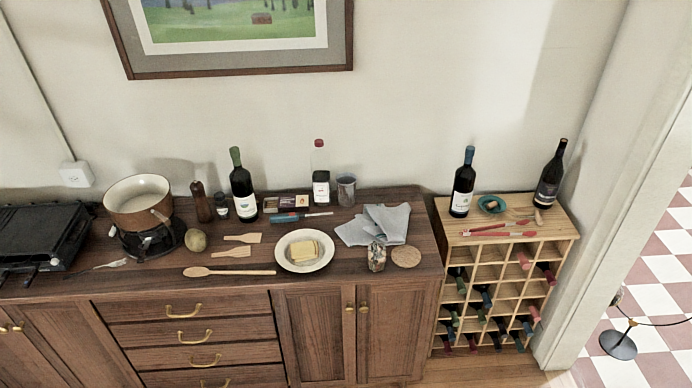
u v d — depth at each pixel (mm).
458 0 1325
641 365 2070
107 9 1258
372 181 1751
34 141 1544
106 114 1495
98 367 1648
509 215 1706
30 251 1357
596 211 1586
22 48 1336
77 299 1374
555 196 1697
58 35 1319
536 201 1726
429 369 2075
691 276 2472
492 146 1678
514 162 1733
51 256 1378
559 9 1360
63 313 1430
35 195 1695
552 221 1677
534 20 1377
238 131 1569
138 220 1372
